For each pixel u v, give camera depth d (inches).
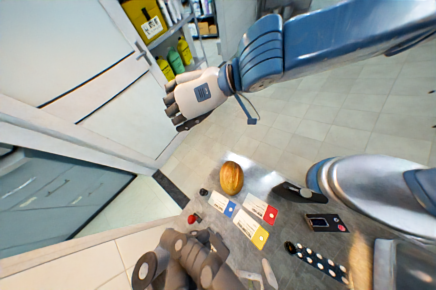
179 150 65.53
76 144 34.18
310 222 12.14
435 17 7.48
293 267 11.61
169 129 57.62
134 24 43.03
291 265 11.69
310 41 6.94
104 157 40.85
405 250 10.81
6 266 9.24
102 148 39.22
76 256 11.26
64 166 39.05
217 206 15.83
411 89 50.41
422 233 24.78
